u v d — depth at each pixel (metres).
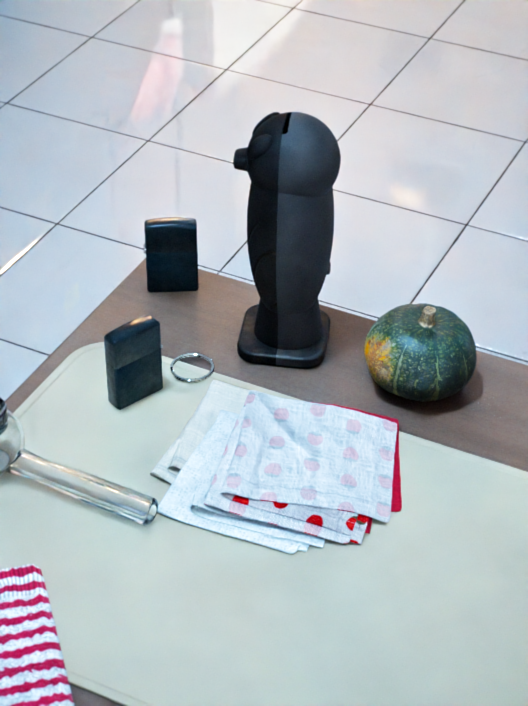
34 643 0.830
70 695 0.808
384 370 0.990
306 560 0.892
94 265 2.413
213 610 0.861
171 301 1.096
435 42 3.026
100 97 2.841
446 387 0.985
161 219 1.076
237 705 0.808
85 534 0.907
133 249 2.449
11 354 2.233
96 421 0.988
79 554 0.894
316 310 1.034
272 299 1.006
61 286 2.368
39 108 2.807
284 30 3.063
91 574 0.882
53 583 0.876
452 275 2.398
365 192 2.588
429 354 0.979
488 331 2.284
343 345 1.057
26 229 2.492
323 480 0.925
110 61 2.953
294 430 0.954
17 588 0.862
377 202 2.563
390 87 2.879
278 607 0.863
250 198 0.977
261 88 2.872
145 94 2.851
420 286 2.374
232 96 2.847
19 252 2.440
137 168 2.644
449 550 0.899
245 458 0.928
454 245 2.464
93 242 2.464
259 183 0.957
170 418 0.991
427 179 2.622
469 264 2.422
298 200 0.955
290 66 2.942
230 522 0.911
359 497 0.920
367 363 1.009
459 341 0.988
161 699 0.811
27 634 0.835
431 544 0.903
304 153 0.941
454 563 0.891
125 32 3.051
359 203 2.560
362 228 2.501
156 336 0.984
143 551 0.897
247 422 0.947
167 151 2.689
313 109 2.811
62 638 0.844
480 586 0.877
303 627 0.851
